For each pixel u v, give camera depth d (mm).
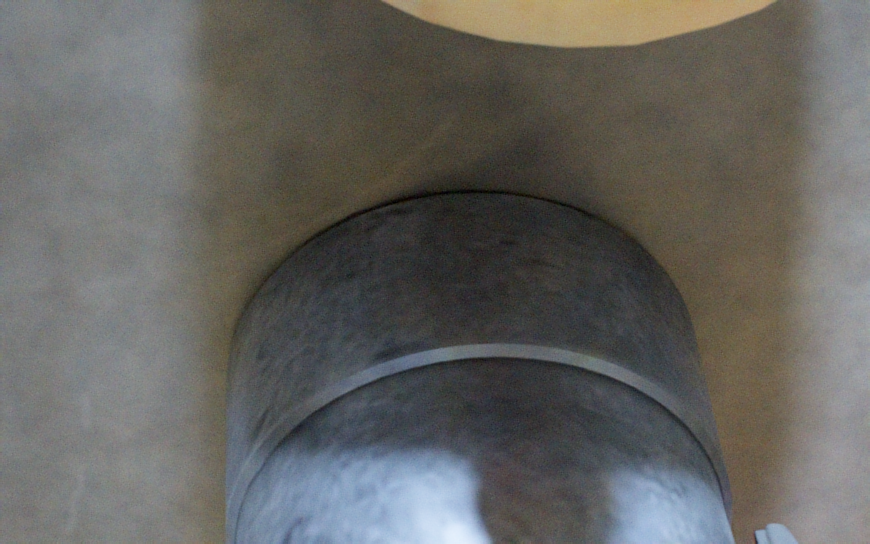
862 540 259
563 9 145
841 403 246
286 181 219
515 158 221
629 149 222
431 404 200
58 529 243
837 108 222
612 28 149
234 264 224
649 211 226
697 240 229
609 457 198
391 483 194
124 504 242
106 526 244
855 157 226
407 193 222
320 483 198
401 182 221
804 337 239
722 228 229
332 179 219
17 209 217
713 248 230
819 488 253
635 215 227
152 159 215
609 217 226
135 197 218
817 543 259
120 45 207
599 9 146
